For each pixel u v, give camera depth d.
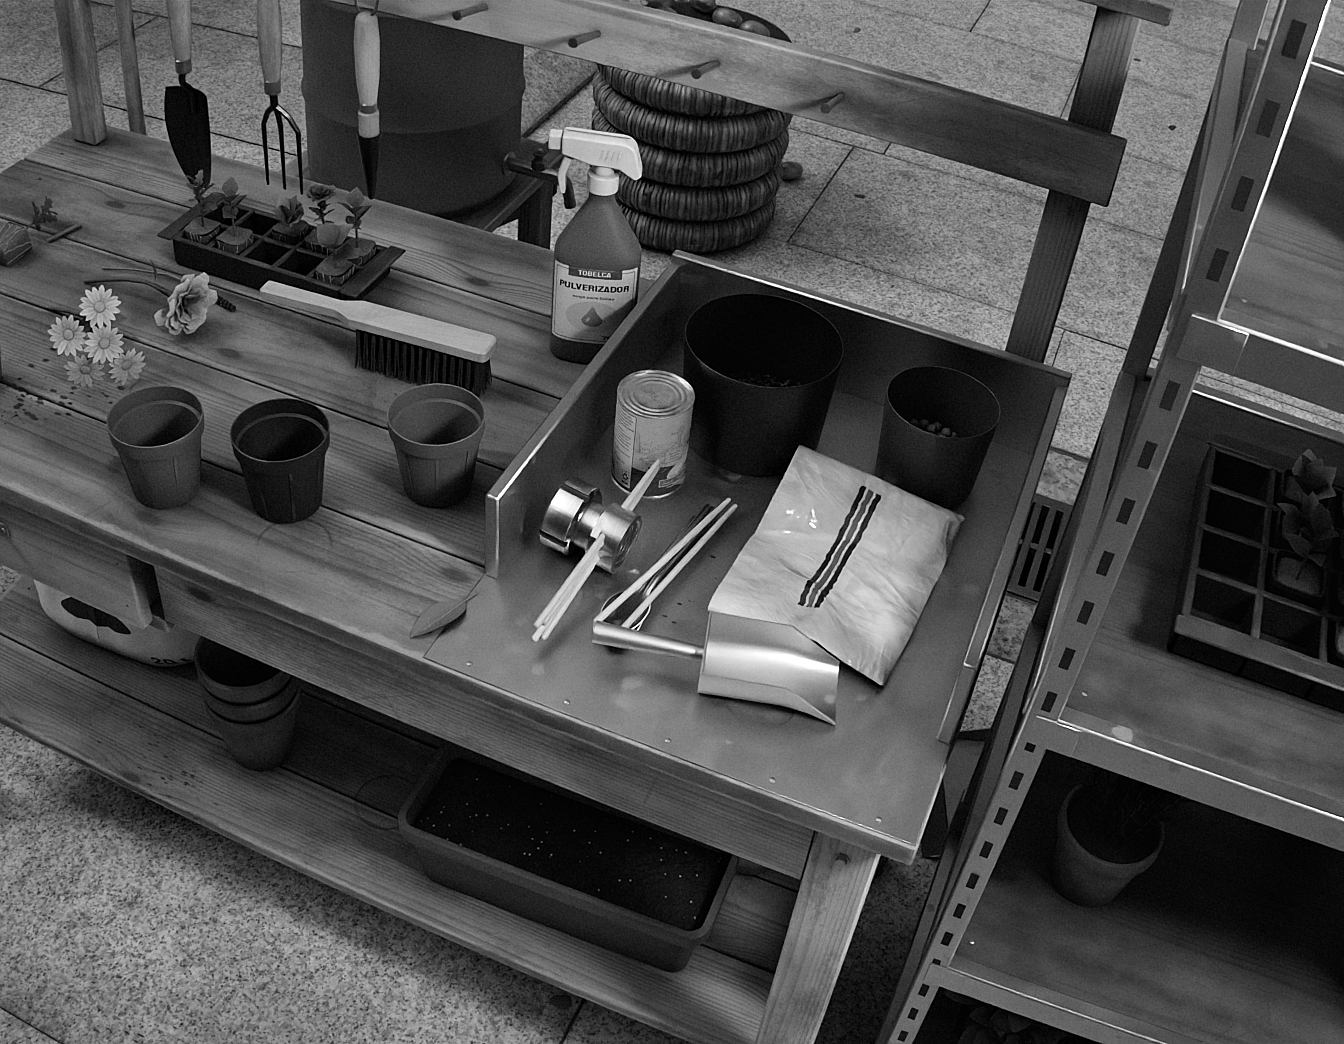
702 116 3.127
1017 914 1.419
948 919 1.316
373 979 1.940
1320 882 1.475
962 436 1.512
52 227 1.708
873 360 1.556
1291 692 1.150
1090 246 3.625
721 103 3.092
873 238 3.529
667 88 3.076
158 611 1.461
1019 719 1.615
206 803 1.818
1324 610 1.172
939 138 1.390
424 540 1.364
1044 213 1.418
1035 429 1.529
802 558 1.384
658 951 1.675
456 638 1.274
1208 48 4.802
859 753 1.222
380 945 1.981
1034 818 1.512
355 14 2.112
